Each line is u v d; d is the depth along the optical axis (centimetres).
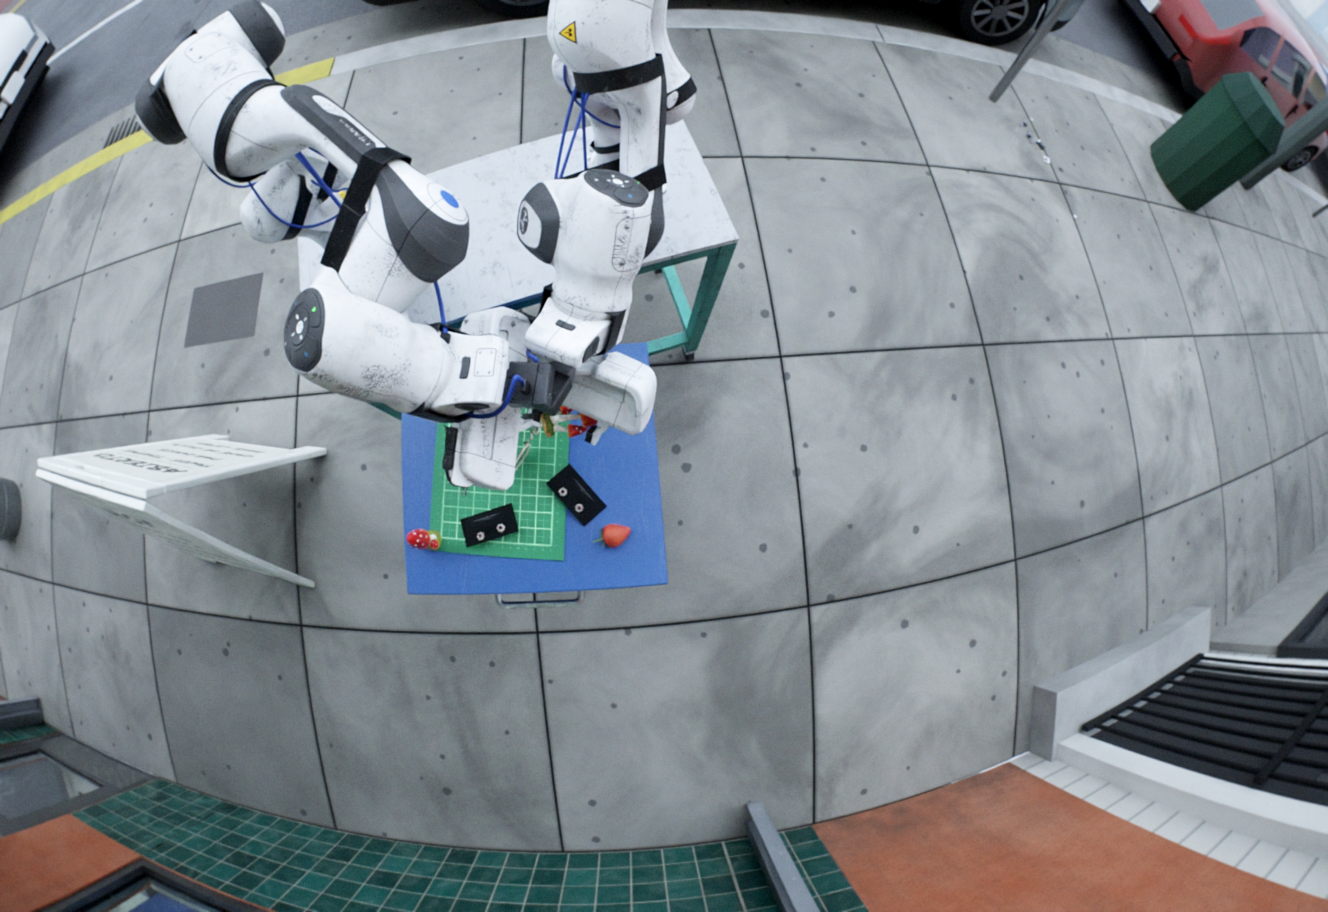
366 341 41.9
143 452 131.5
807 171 213.3
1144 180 222.6
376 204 43.5
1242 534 170.4
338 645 170.1
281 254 206.5
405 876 127.7
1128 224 213.4
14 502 172.1
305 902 100.0
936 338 196.1
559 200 56.0
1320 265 221.5
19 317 205.2
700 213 113.6
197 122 38.4
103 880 66.7
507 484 59.2
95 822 93.5
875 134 219.4
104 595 170.1
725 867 135.3
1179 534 173.5
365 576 176.4
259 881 103.3
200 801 142.7
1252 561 165.8
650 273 201.8
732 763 161.0
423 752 161.4
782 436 187.7
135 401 191.5
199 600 171.9
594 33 47.3
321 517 181.1
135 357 196.6
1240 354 196.1
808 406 190.1
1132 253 208.9
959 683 164.9
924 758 158.1
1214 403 188.9
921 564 176.3
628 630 173.0
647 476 86.2
